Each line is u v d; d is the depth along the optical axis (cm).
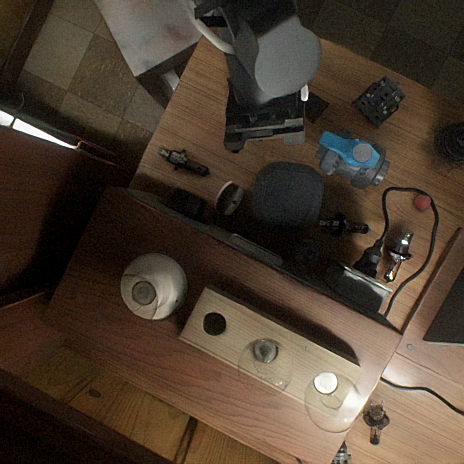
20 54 148.0
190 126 70.8
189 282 53.3
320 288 53.3
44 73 152.3
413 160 68.0
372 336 51.7
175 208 59.1
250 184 70.4
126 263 53.9
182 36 75.1
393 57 141.7
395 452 70.7
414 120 67.7
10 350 54.7
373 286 55.7
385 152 62.7
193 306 53.5
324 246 69.9
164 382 54.3
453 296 64.7
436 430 69.9
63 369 72.4
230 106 44.5
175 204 60.3
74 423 29.3
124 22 75.8
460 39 139.4
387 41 141.5
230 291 53.0
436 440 70.0
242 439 72.8
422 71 141.1
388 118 68.0
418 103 67.5
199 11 33.8
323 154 64.2
